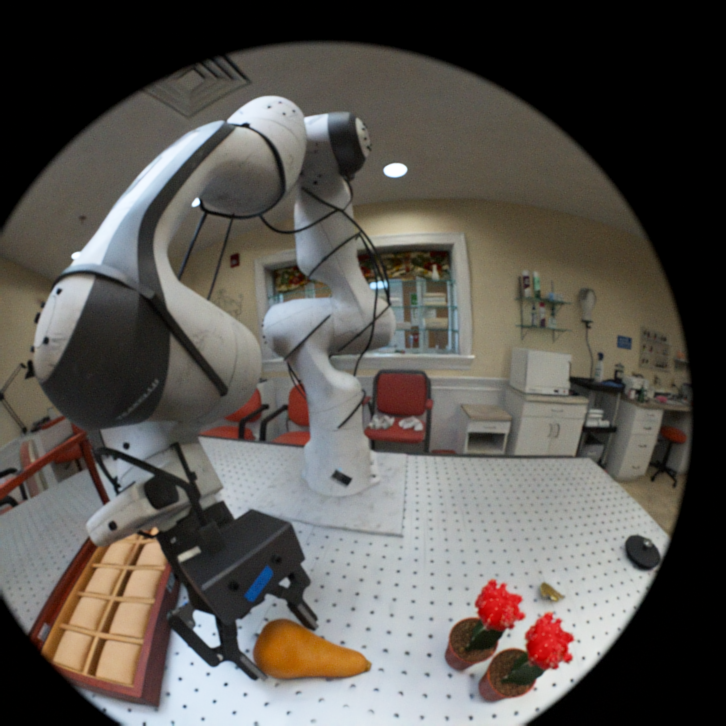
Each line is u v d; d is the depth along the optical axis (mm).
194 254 2437
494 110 464
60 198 652
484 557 296
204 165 102
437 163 1066
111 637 154
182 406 138
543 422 1439
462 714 101
